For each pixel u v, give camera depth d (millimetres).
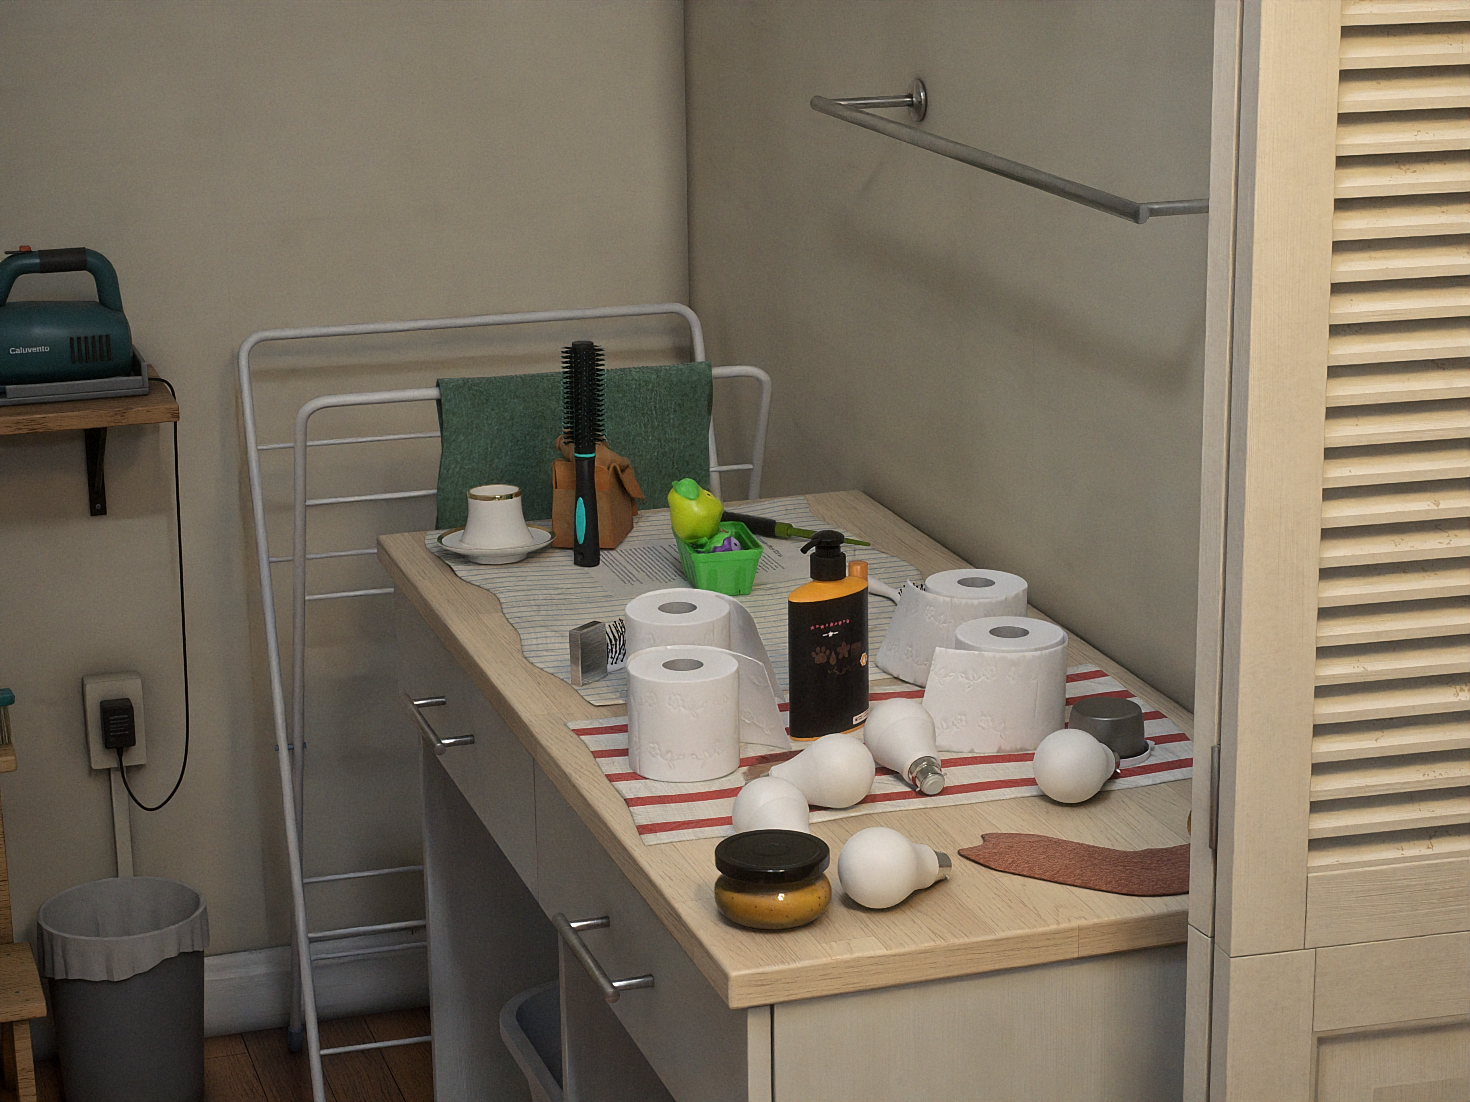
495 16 3828
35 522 3811
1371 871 1960
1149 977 2231
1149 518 2702
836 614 2565
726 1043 2195
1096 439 2795
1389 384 1879
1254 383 1850
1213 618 1931
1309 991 1973
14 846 3909
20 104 3675
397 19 3790
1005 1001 2198
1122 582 2771
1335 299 1859
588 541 3110
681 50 3913
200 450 3853
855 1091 2178
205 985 4021
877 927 2190
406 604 3213
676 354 4017
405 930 4103
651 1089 2818
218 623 3918
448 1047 3417
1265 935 1954
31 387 3579
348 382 3890
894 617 2764
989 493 3060
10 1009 3538
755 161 3682
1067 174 2800
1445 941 1987
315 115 3789
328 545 3937
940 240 3122
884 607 2966
